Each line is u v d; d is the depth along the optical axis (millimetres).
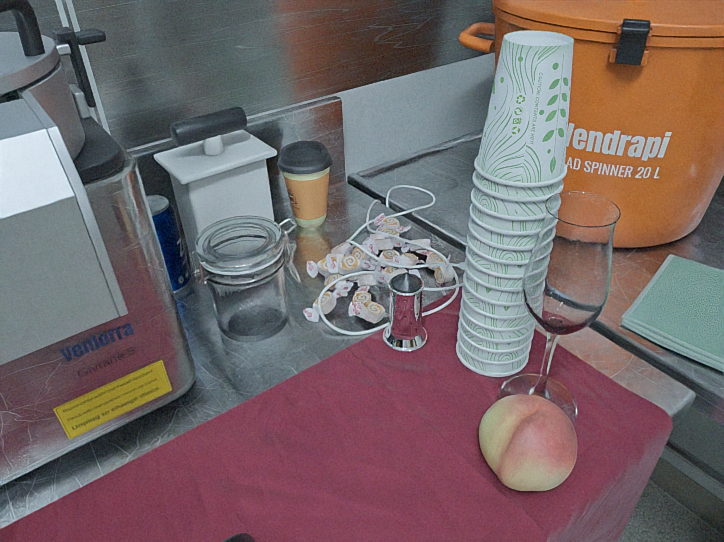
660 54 610
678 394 562
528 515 458
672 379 579
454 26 991
